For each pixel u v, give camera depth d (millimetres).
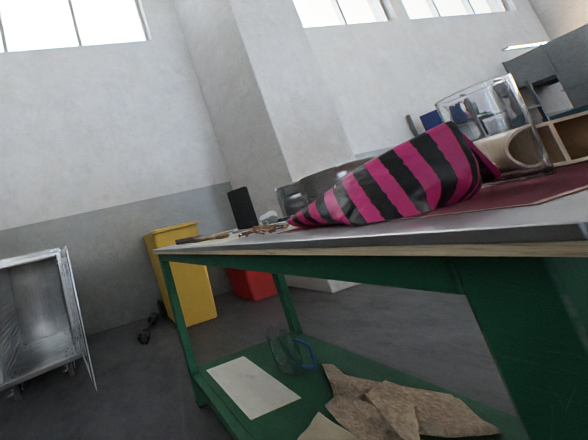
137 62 2770
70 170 2427
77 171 2437
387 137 3161
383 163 270
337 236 235
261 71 2009
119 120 2607
